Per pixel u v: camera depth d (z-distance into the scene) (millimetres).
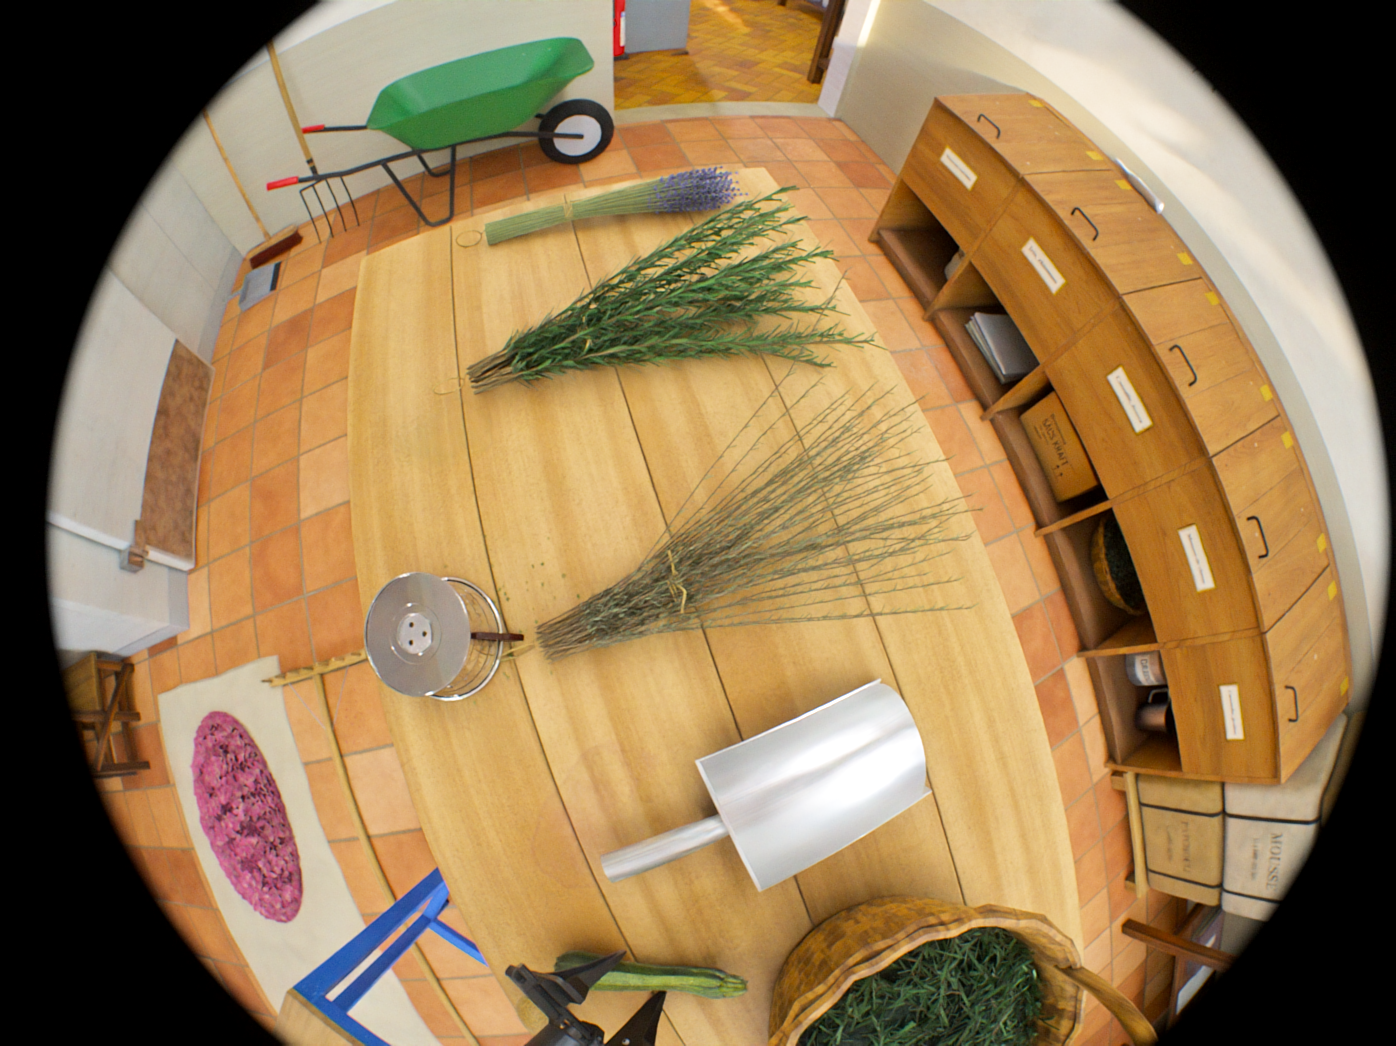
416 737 358
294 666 1038
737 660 414
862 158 1940
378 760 1015
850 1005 244
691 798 377
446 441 436
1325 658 547
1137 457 952
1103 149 918
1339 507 570
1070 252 915
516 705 380
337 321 1351
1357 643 509
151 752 812
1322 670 545
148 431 832
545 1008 234
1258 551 657
